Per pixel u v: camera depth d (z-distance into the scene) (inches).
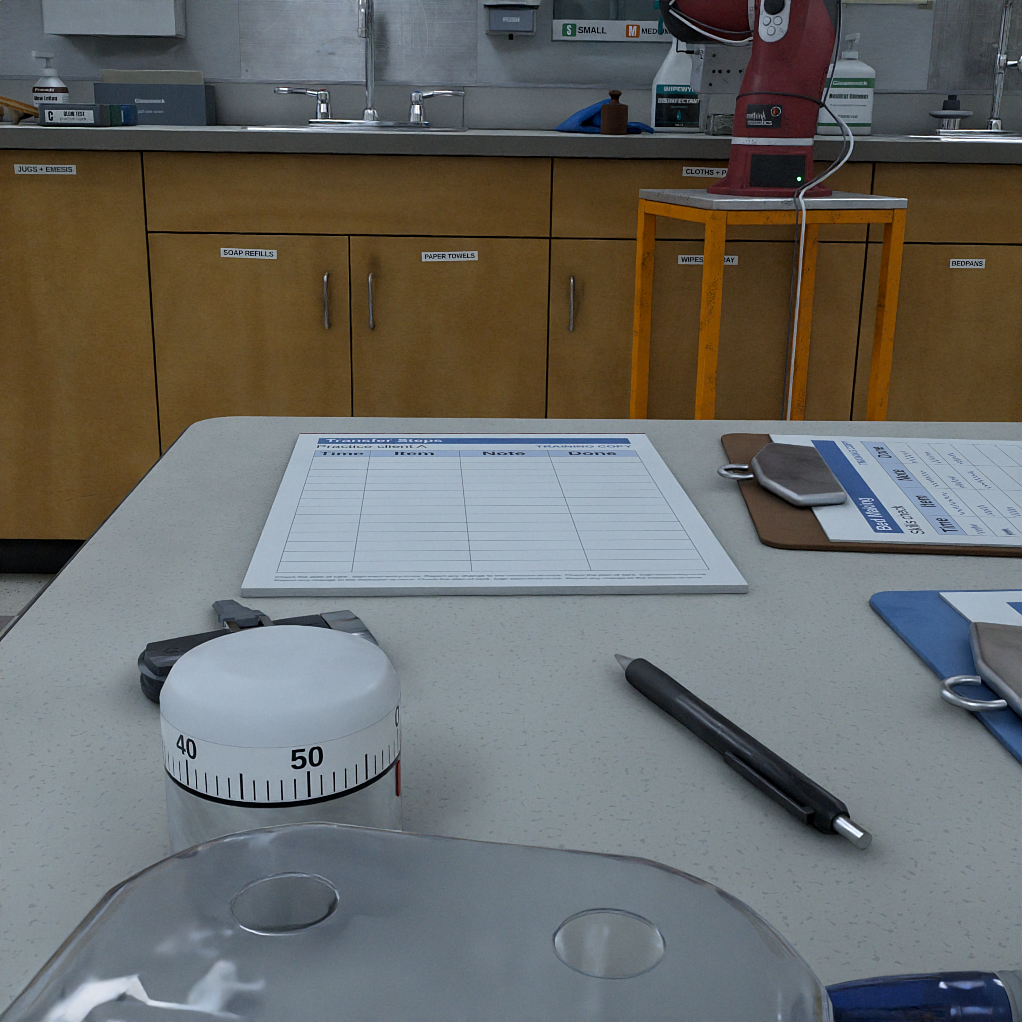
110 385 101.41
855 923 13.32
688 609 21.71
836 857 14.50
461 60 116.97
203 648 13.70
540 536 24.80
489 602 21.88
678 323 100.43
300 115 117.51
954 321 100.58
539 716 17.78
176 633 20.39
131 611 21.25
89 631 20.42
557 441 31.99
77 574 22.89
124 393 101.60
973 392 102.18
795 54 84.53
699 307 100.09
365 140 95.08
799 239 98.70
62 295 99.40
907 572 23.64
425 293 99.60
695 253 98.93
